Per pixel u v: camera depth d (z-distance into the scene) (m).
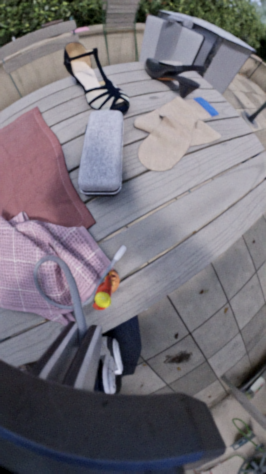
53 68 0.824
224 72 0.457
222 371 0.930
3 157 0.211
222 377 0.907
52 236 0.191
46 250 0.197
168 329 0.920
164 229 0.239
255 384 0.653
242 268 1.051
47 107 0.236
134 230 0.233
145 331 0.898
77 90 0.251
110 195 0.220
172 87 0.289
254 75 1.599
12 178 0.210
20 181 0.212
